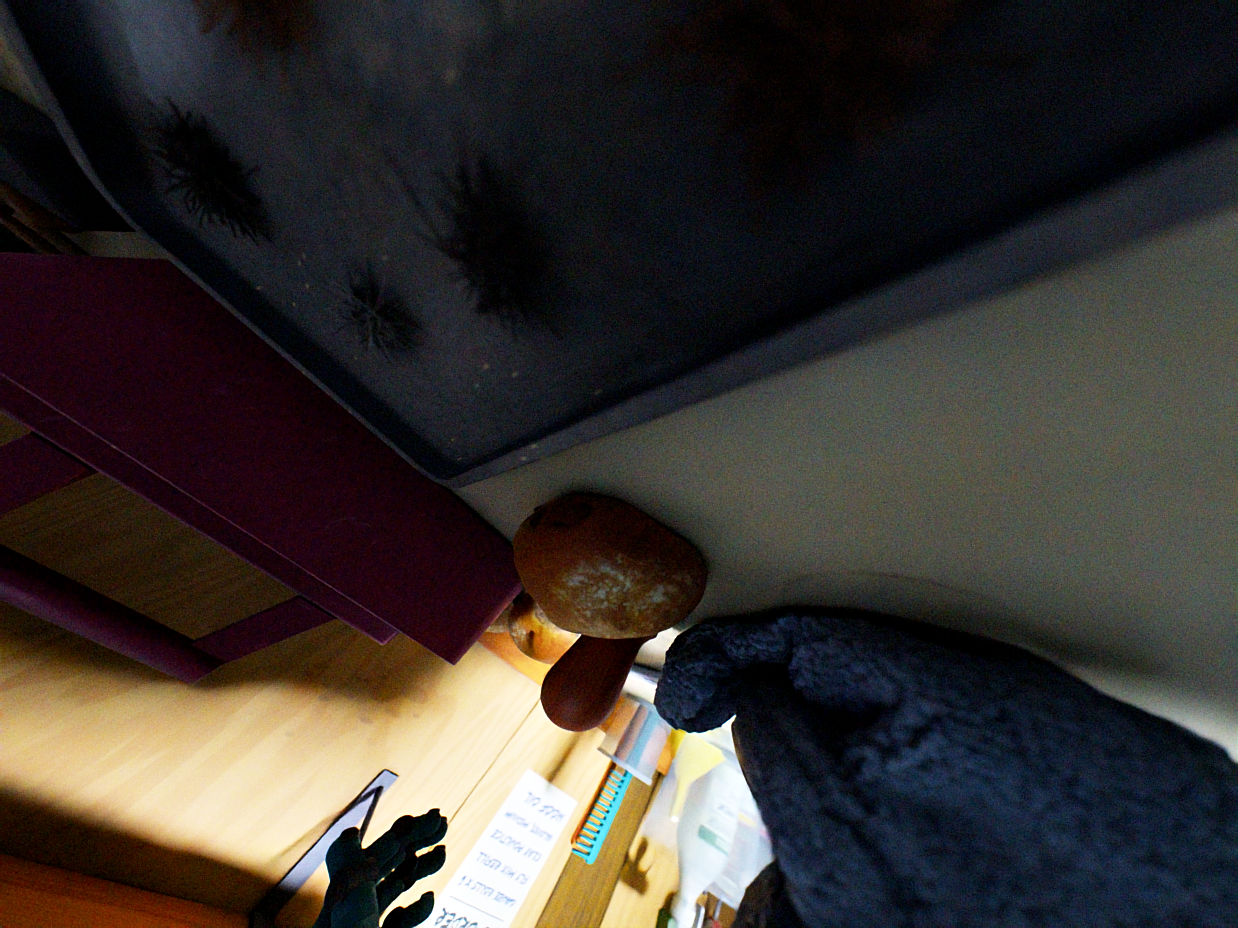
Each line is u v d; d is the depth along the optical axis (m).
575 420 0.112
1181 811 0.076
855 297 0.054
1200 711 0.099
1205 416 0.059
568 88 0.065
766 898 0.109
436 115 0.079
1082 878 0.077
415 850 0.223
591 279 0.090
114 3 0.098
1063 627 0.101
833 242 0.063
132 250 0.230
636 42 0.057
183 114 0.116
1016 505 0.083
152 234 0.154
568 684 0.178
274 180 0.118
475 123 0.077
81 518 0.301
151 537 0.323
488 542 0.277
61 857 0.257
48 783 0.261
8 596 0.189
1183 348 0.055
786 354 0.063
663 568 0.139
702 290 0.079
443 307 0.123
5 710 0.257
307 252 0.137
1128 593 0.086
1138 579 0.082
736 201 0.065
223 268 0.166
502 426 0.161
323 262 0.137
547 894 0.473
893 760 0.095
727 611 0.194
